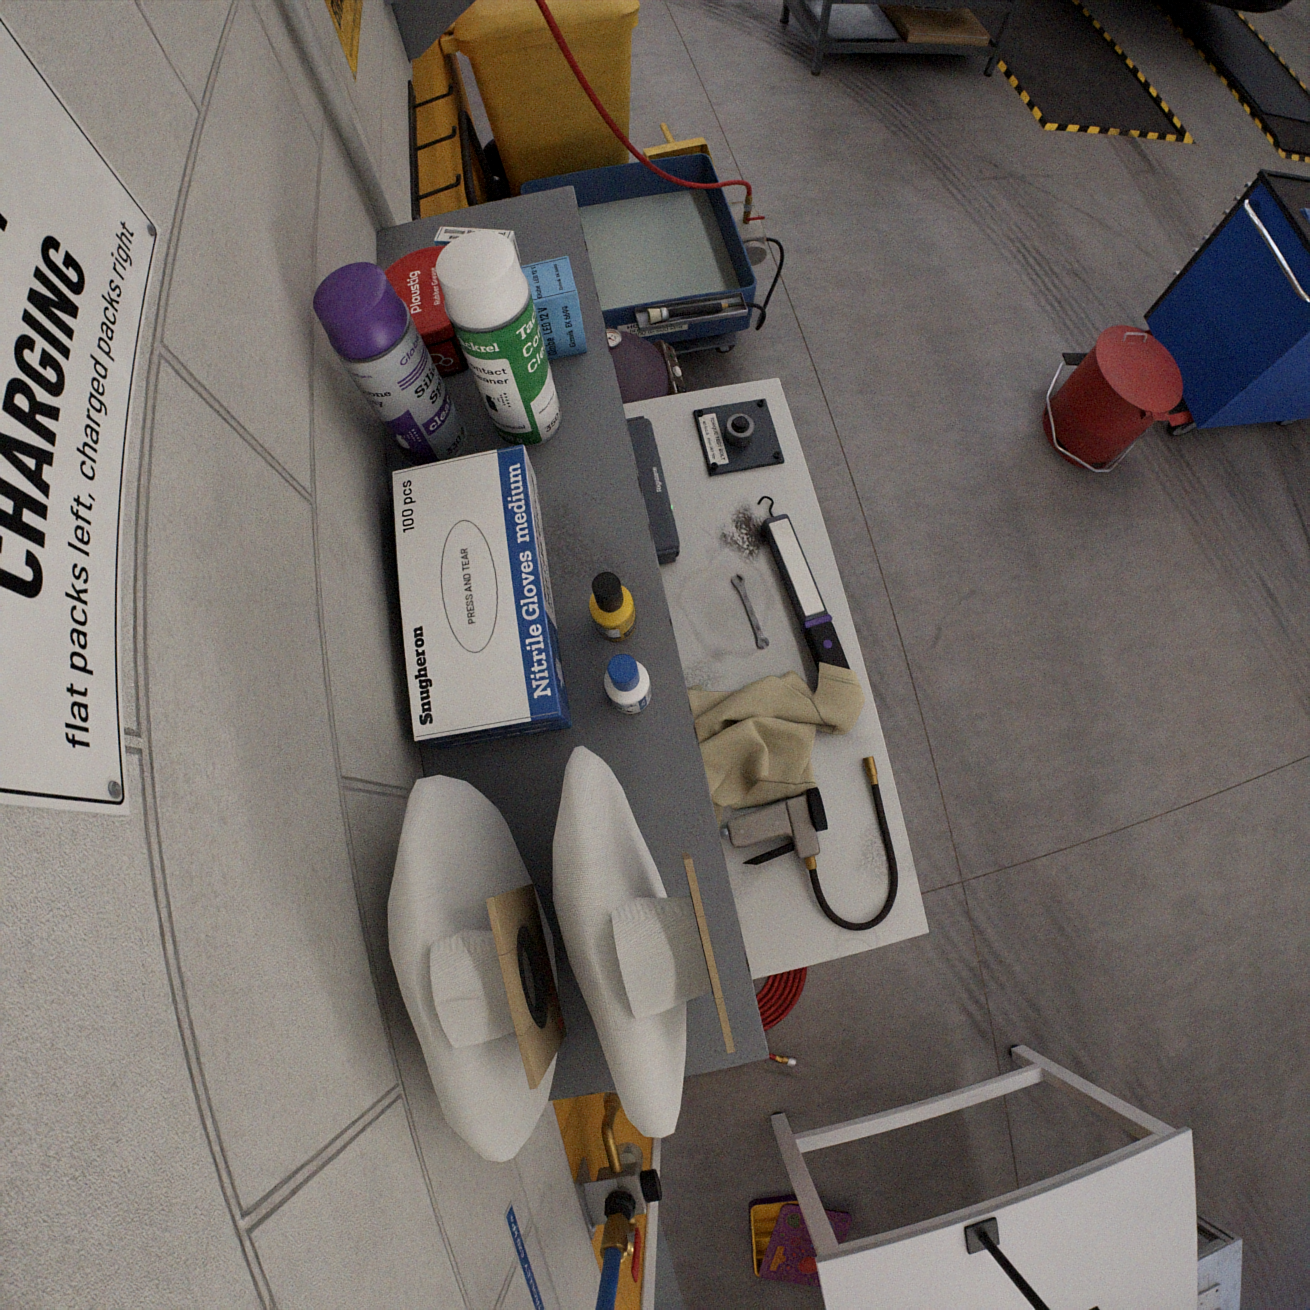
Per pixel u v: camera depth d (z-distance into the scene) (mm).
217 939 278
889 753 2062
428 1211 385
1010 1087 1655
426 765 638
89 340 244
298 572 453
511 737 641
